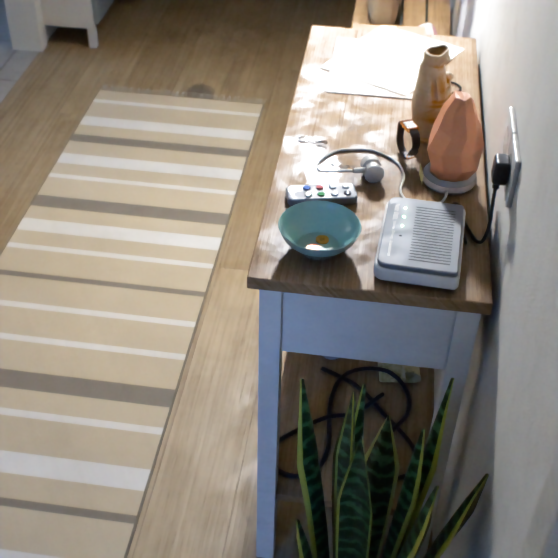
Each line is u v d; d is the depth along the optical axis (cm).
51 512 202.0
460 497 160.3
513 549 108.5
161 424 222.0
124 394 229.3
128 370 235.7
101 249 274.1
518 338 120.3
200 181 302.9
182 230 282.1
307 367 207.0
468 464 154.7
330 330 149.3
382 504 152.3
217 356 240.9
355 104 183.8
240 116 336.0
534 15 135.8
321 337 150.7
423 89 165.7
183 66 366.4
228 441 218.9
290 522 201.6
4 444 216.4
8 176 303.9
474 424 152.7
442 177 158.4
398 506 134.2
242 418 224.5
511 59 155.3
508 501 115.0
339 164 166.7
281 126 331.9
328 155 168.2
